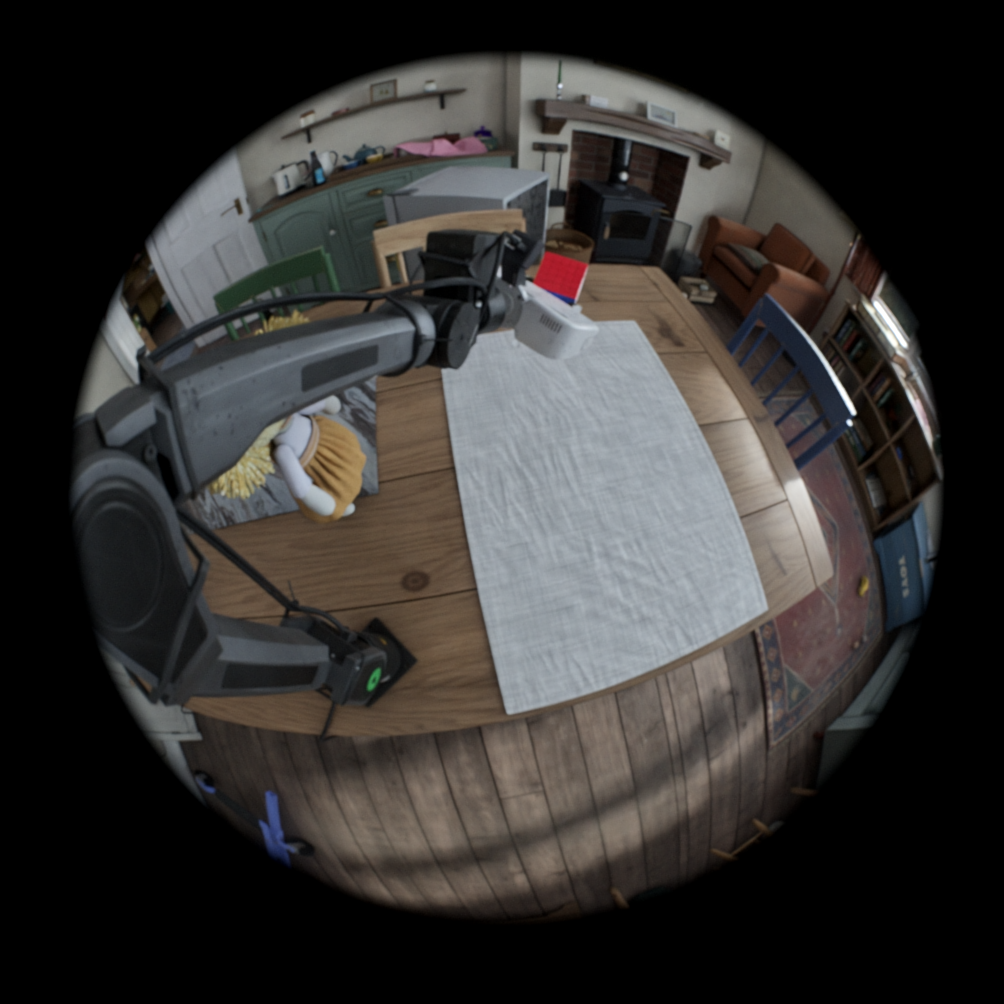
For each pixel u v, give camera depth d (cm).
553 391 57.5
